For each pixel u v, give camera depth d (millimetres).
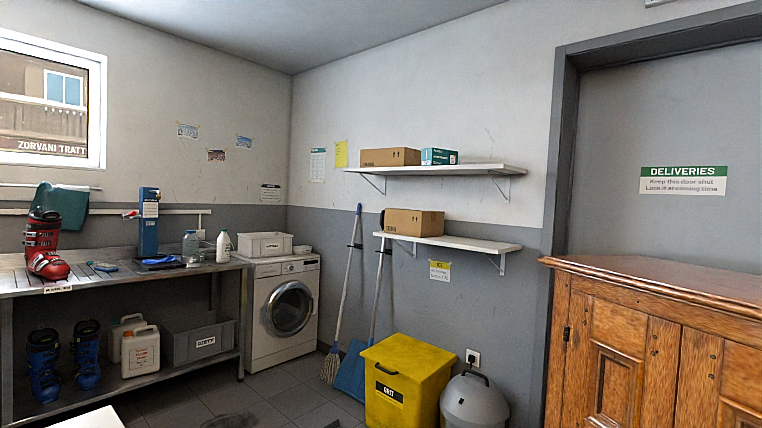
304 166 3140
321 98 2975
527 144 1822
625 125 1736
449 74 2135
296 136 3223
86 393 1873
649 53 1621
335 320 2854
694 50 1543
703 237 1545
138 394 2255
